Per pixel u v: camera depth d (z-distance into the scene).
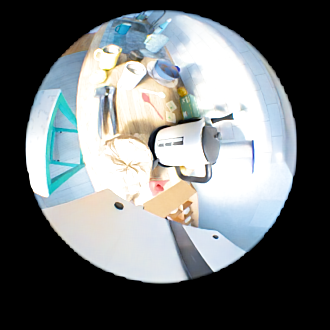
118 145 0.200
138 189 0.223
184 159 0.260
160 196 0.472
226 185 0.480
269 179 0.229
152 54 0.405
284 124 0.127
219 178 0.519
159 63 0.378
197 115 0.443
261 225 0.188
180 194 0.498
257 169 0.300
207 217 0.651
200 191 0.678
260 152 0.276
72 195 0.676
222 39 0.178
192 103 0.428
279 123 0.155
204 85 0.432
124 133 0.309
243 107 0.304
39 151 0.103
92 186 0.870
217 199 0.549
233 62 0.233
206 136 0.203
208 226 0.650
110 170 0.185
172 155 0.282
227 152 0.276
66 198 0.606
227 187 0.474
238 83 0.275
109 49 0.188
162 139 0.308
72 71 0.612
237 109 0.334
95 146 0.249
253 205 0.301
